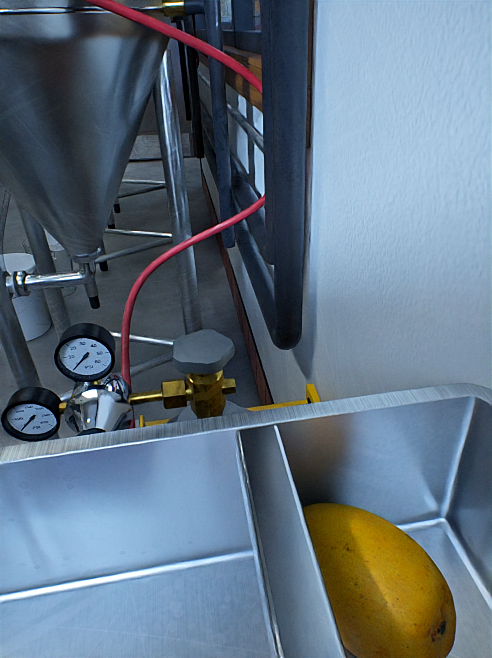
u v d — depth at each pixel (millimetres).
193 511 295
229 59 641
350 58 452
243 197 960
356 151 464
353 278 514
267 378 1282
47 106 807
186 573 313
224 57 638
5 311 999
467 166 290
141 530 296
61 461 257
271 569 195
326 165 561
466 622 282
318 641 172
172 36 613
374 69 403
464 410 285
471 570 307
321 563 253
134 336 1400
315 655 168
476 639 274
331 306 608
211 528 306
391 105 380
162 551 310
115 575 313
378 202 426
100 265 2270
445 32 298
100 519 285
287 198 597
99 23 754
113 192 1058
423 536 328
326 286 620
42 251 1315
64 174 930
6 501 266
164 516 293
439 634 233
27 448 258
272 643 175
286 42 509
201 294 2049
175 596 301
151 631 284
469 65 278
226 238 1028
